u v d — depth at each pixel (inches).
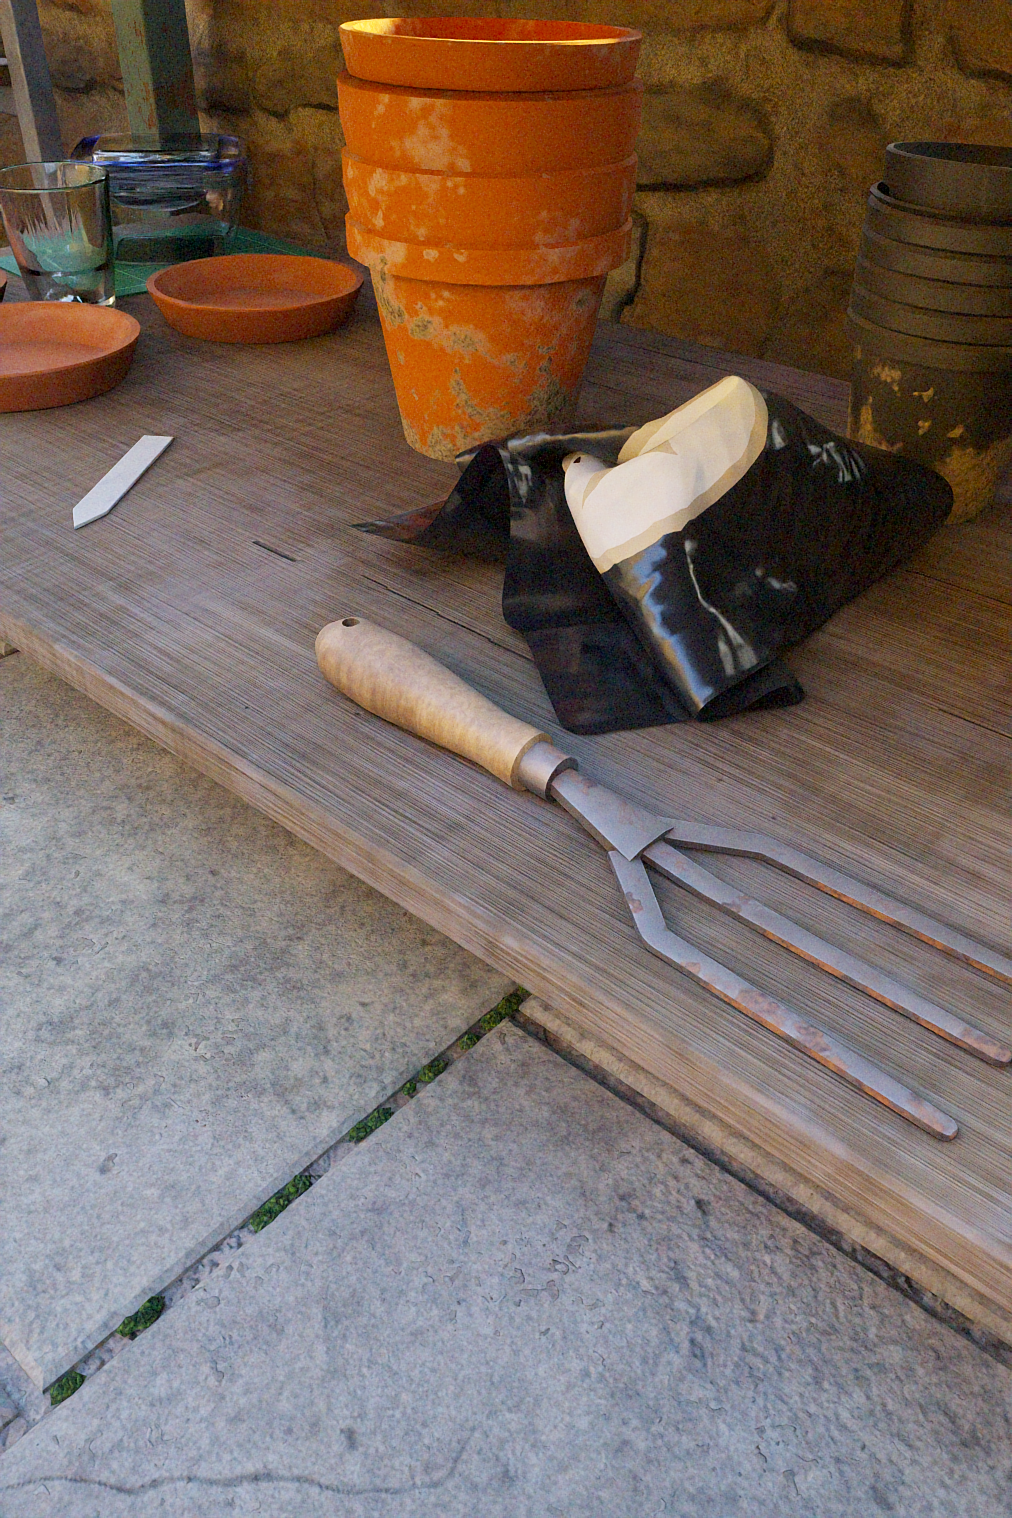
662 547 18.05
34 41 45.86
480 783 16.47
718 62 32.61
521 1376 16.75
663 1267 18.15
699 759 17.05
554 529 20.21
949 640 20.04
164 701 17.99
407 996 22.58
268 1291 17.69
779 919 14.13
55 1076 20.87
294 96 43.70
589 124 21.44
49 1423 16.08
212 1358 16.86
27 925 23.91
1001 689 18.79
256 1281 17.82
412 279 23.32
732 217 34.41
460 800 16.15
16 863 25.44
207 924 24.05
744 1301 17.74
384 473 25.43
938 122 29.52
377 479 25.16
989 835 15.77
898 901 14.67
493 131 20.94
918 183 20.59
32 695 30.80
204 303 35.26
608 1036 13.53
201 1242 18.36
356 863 15.72
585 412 28.81
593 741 17.37
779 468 18.86
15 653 32.49
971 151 22.85
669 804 16.18
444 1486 15.55
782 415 19.17
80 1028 21.77
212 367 31.01
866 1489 15.64
